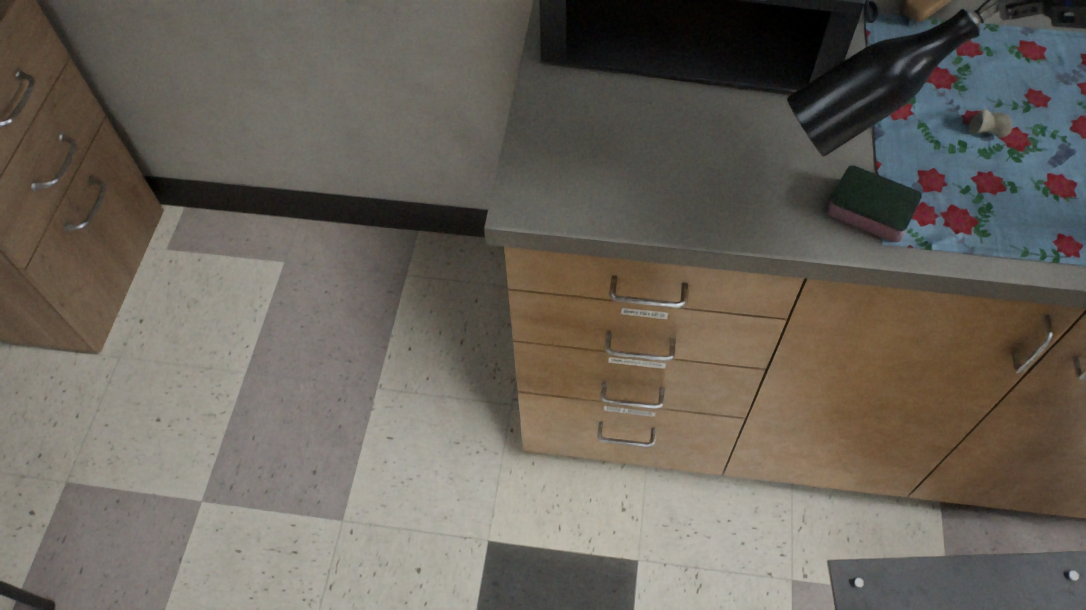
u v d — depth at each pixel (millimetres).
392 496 1863
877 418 1469
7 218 1660
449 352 2040
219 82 1874
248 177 2147
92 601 1758
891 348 1278
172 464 1908
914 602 1721
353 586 1767
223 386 2003
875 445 1557
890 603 1721
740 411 1516
